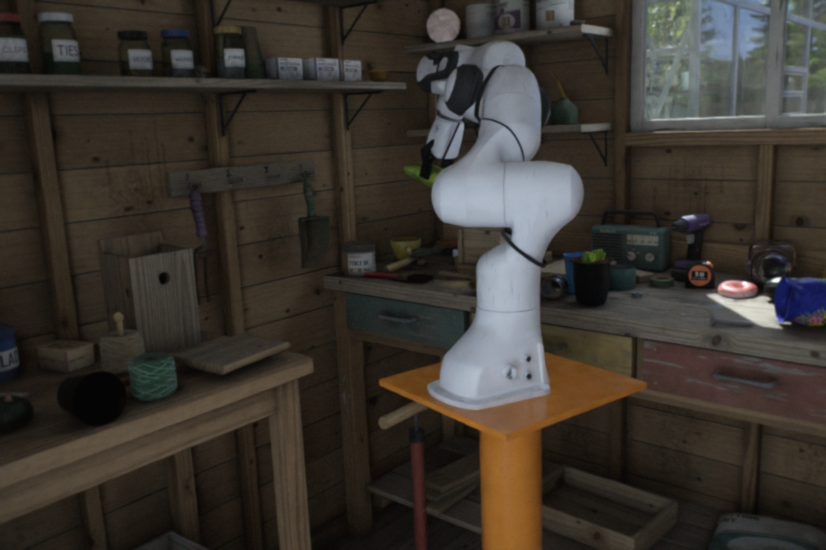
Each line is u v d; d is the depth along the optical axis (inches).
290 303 89.32
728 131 81.02
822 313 59.50
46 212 64.82
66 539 70.85
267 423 88.39
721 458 89.79
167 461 75.68
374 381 102.20
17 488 46.65
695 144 83.50
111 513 74.14
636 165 90.13
